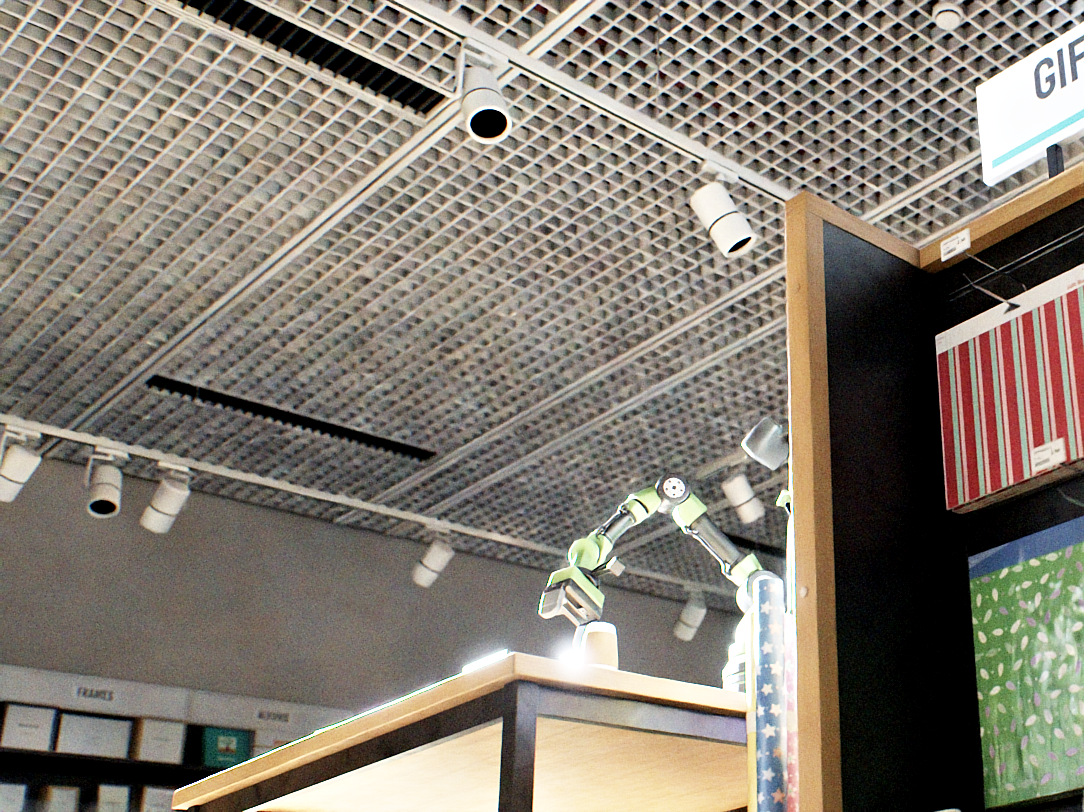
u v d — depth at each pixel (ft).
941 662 6.861
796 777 6.921
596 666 7.371
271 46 16.039
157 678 25.293
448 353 22.734
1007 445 6.854
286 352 22.467
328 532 28.507
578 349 22.896
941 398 7.228
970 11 16.386
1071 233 7.159
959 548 7.125
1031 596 6.529
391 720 7.259
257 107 17.059
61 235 19.021
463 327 22.028
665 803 9.797
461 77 12.406
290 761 7.882
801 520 6.529
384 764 7.493
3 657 23.591
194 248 19.479
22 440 18.700
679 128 17.982
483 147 18.017
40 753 22.618
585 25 16.061
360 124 17.322
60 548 24.726
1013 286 7.338
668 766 8.720
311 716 26.898
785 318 22.387
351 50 16.240
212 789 8.438
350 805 9.071
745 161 18.618
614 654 7.466
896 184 19.606
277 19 15.699
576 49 16.430
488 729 7.551
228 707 25.808
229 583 26.735
